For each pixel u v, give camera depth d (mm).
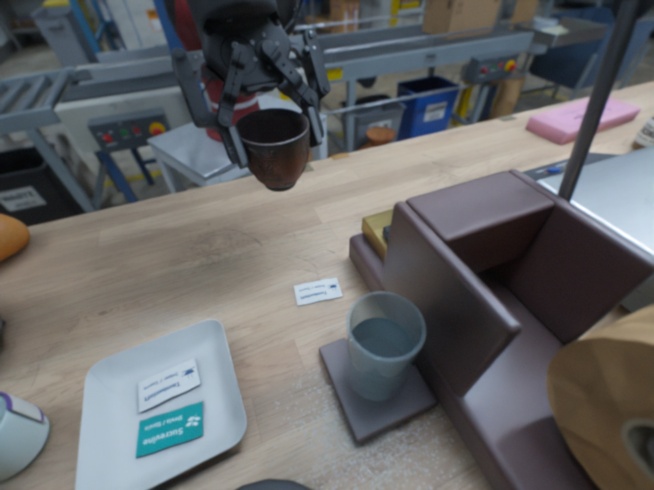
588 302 265
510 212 257
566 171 265
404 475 273
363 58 1631
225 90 269
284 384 330
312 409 312
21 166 1691
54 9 3004
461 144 678
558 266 281
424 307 273
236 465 281
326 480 272
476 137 699
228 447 269
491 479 252
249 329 376
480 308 203
